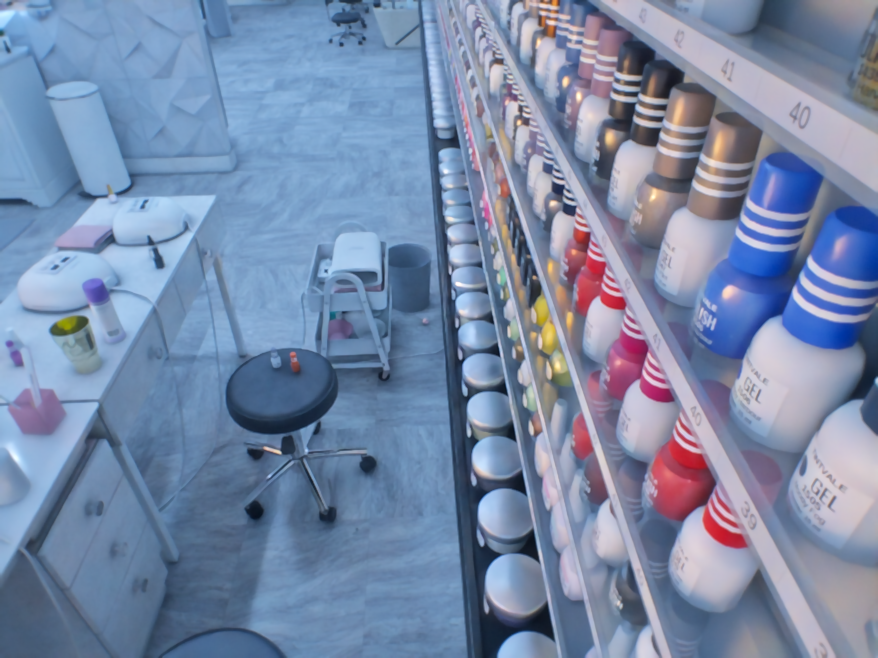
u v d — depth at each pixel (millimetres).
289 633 1743
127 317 1692
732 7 204
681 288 234
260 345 2797
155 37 3849
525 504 572
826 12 193
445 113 1476
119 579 1514
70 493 1347
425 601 1814
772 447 179
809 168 172
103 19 3774
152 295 1778
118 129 4196
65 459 1287
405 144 4791
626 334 302
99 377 1493
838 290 151
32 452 1303
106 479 1472
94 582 1403
